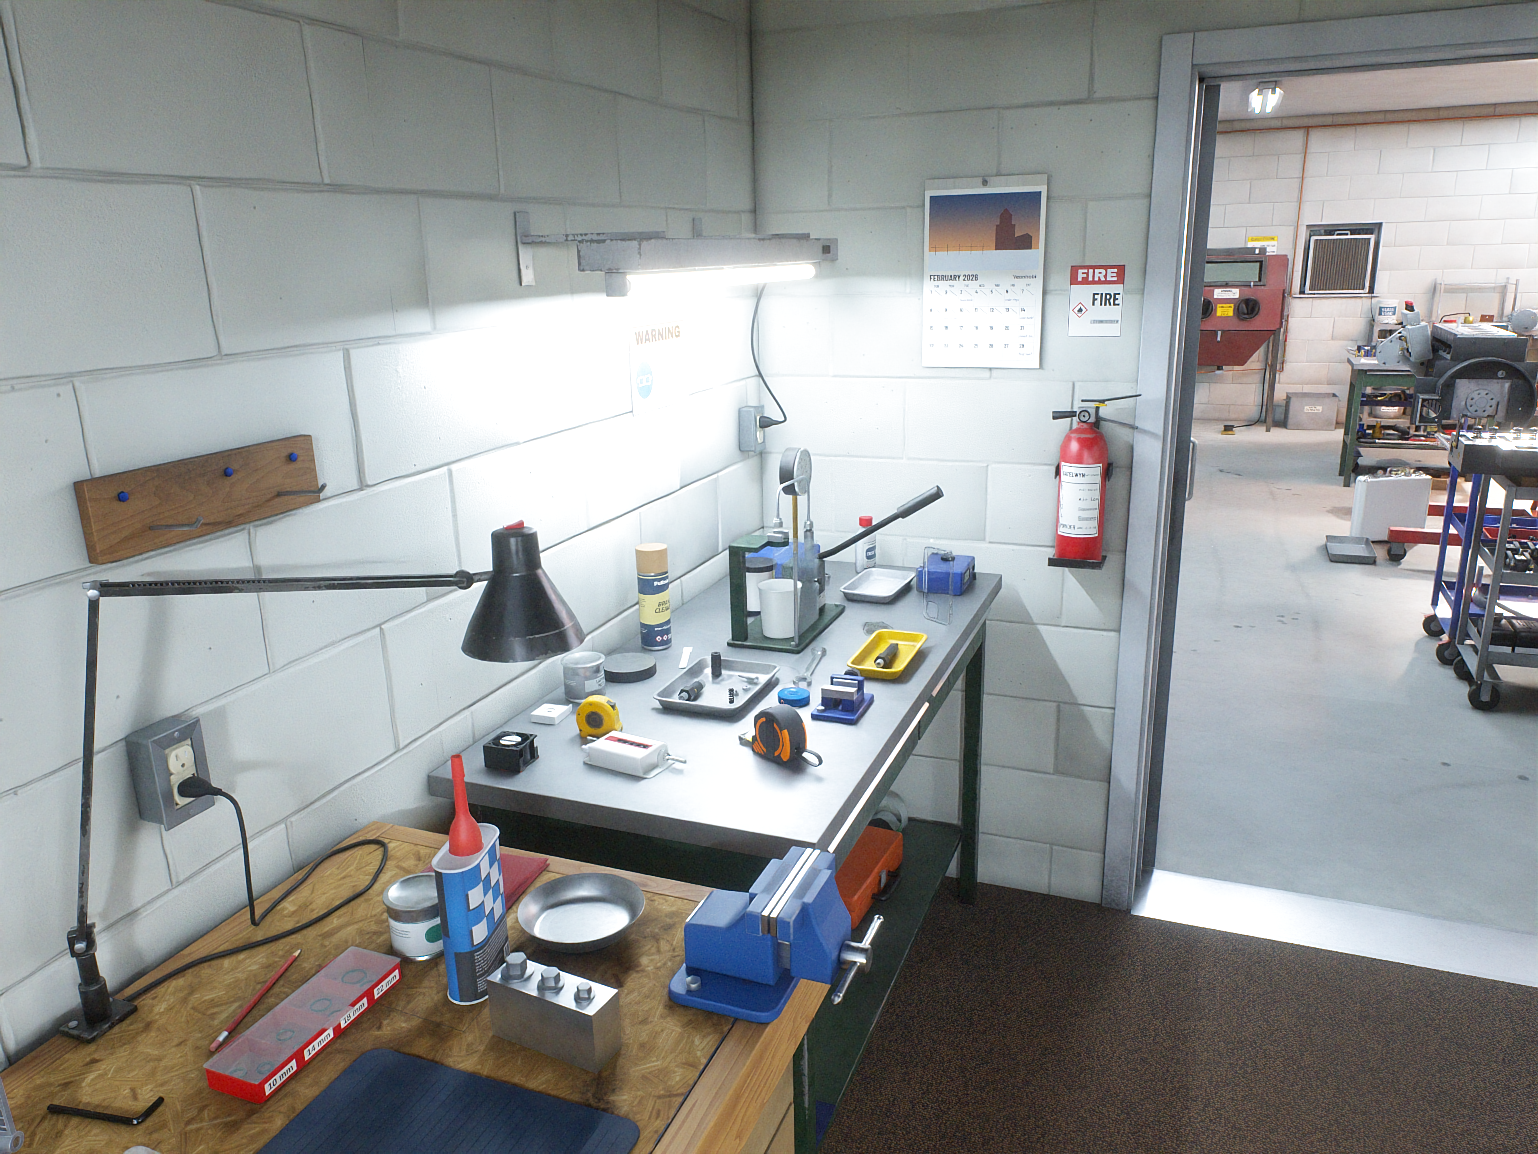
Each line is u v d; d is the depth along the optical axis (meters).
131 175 1.232
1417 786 3.581
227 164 1.341
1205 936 2.838
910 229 2.695
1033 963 2.749
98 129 1.187
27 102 1.116
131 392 1.250
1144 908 2.959
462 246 1.763
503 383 1.895
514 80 1.851
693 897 1.427
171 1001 1.251
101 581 1.133
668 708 2.012
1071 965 2.738
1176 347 2.590
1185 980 2.671
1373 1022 2.512
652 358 2.374
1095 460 2.574
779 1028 1.217
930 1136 2.223
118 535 1.227
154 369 1.278
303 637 1.520
